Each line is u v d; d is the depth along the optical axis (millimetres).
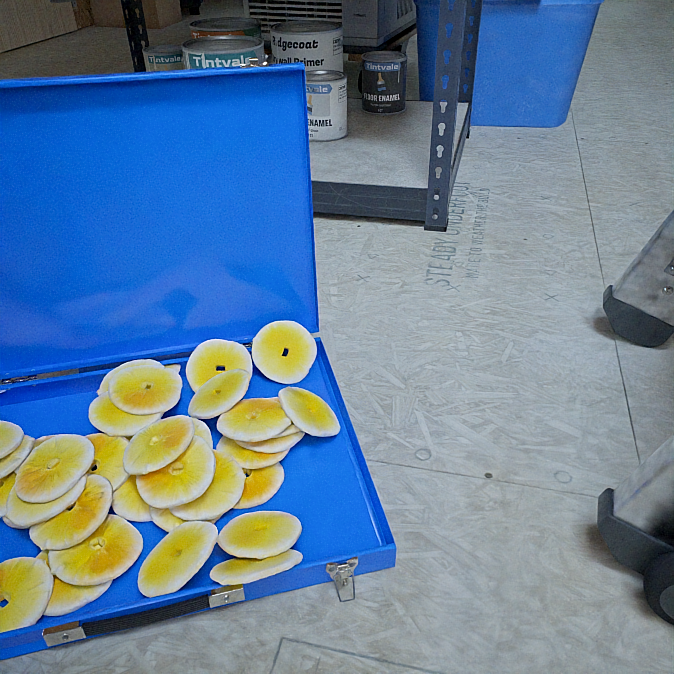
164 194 718
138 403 711
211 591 556
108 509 614
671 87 2040
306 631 559
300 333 815
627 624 560
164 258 754
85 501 623
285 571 570
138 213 721
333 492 675
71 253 725
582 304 992
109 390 723
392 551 591
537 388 826
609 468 708
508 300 1006
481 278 1065
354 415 788
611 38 2713
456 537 637
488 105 1714
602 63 2341
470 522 652
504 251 1144
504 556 618
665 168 1463
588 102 1927
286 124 712
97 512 611
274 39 1486
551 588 590
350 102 1680
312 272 807
